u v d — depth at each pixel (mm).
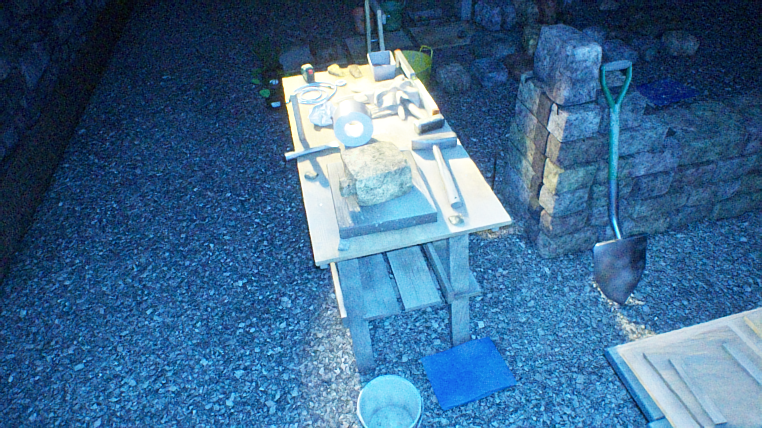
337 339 2019
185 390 1887
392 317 2095
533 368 1878
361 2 5210
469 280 1852
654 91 3433
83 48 3918
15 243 2542
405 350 1969
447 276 1873
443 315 2089
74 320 2177
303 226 2557
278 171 2958
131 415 1823
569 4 4368
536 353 1928
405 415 1761
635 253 2002
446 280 1796
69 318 2185
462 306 1851
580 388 1801
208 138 3282
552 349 1937
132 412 1829
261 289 2255
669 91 3422
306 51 4254
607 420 1708
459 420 1742
